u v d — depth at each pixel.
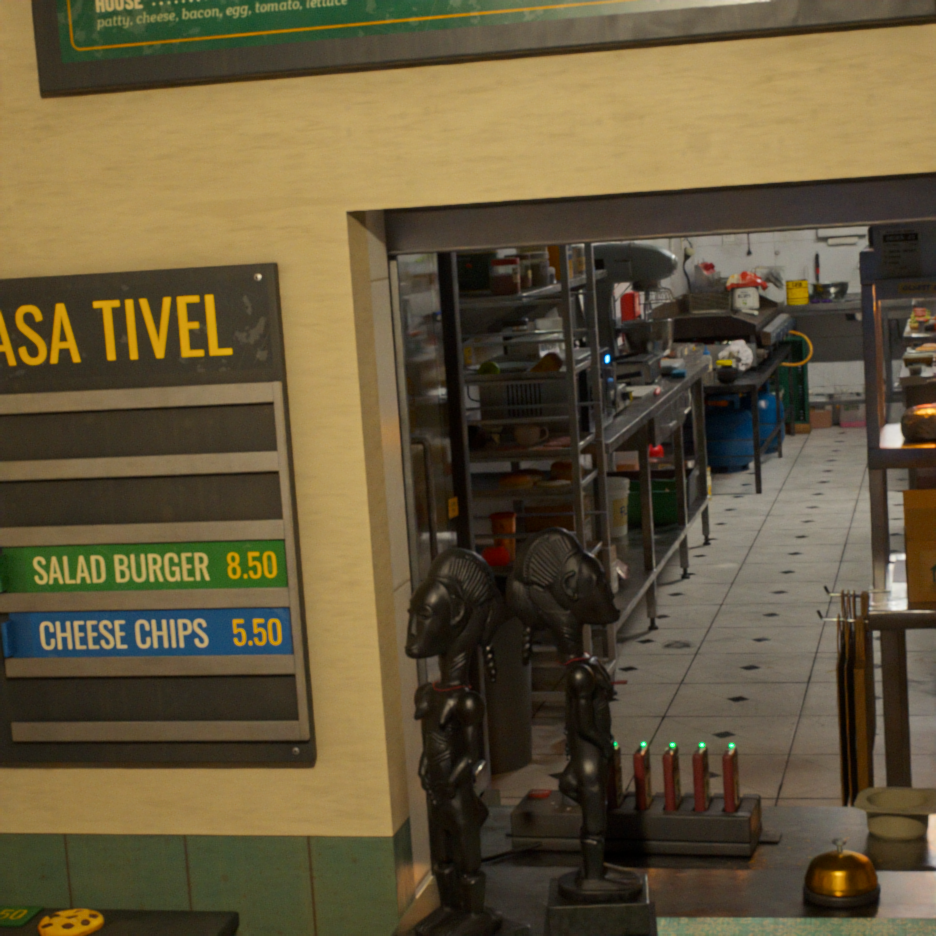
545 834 2.566
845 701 4.035
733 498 11.269
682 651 7.640
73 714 2.306
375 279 2.269
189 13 2.143
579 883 2.163
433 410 4.924
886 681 3.997
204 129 2.189
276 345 2.187
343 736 2.254
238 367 2.200
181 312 2.206
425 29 2.087
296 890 2.294
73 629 2.285
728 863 2.478
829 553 9.428
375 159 2.150
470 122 2.121
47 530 2.269
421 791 2.383
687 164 2.076
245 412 2.206
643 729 6.573
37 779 2.349
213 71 2.146
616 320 9.278
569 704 2.152
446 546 4.966
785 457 12.792
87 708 2.301
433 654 2.044
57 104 2.224
